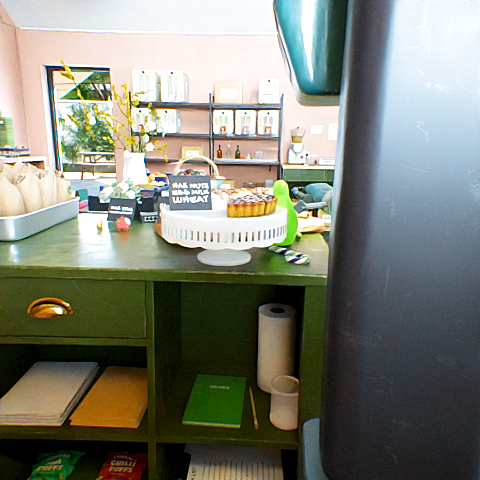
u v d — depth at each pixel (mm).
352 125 292
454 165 280
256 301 1312
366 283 304
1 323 1000
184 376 1293
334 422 339
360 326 312
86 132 14100
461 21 263
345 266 310
